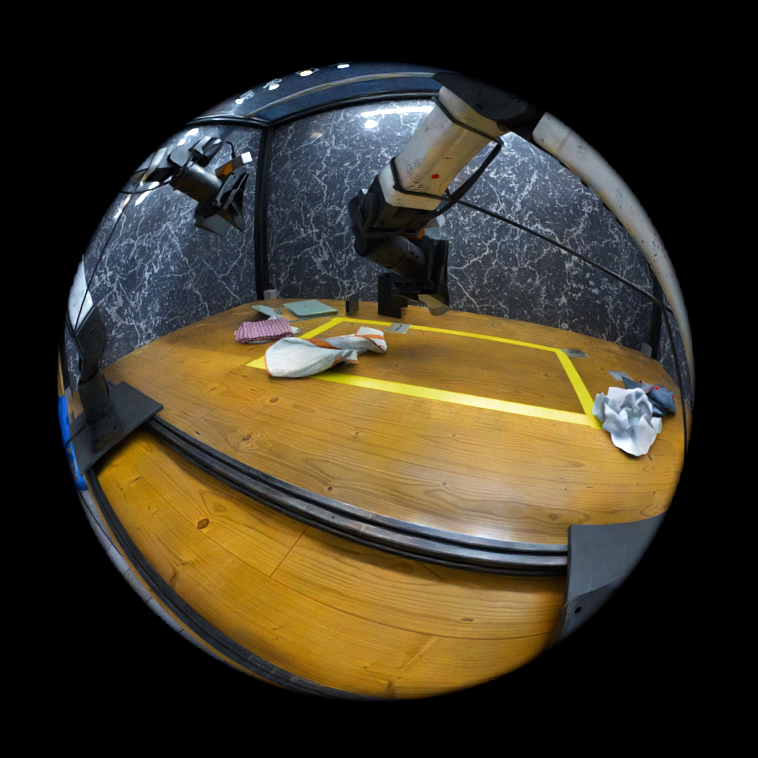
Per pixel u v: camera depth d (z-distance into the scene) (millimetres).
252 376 447
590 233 592
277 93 1538
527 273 745
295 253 997
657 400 317
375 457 282
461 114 139
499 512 212
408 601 146
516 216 682
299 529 201
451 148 190
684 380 351
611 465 237
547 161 537
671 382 434
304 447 294
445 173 230
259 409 358
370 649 111
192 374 456
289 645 107
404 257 404
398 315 758
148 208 484
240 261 959
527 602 127
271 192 917
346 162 781
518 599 132
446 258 457
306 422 335
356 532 183
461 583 156
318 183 847
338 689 70
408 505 227
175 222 621
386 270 909
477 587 150
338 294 1005
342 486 246
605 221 540
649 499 164
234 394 393
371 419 343
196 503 208
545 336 677
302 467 267
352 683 80
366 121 677
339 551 185
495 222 717
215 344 603
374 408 365
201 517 195
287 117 697
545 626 99
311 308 815
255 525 199
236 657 71
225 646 79
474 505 222
